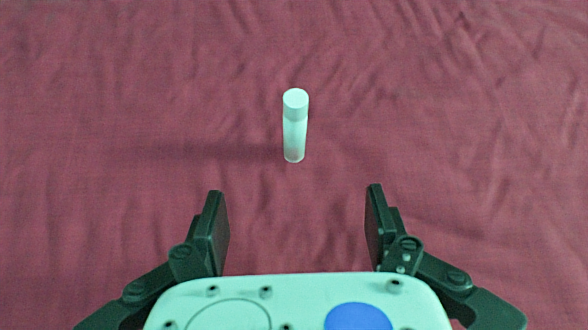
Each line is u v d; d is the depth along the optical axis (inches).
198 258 6.59
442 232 11.37
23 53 14.08
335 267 10.86
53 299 10.34
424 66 14.16
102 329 5.84
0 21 14.76
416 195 11.88
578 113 13.36
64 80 13.57
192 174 12.05
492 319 5.66
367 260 10.96
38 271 10.66
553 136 12.92
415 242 6.78
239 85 13.62
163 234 11.19
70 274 10.64
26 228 11.19
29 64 13.86
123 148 12.42
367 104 13.36
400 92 13.62
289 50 14.38
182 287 5.71
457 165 12.37
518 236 11.36
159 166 12.15
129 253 10.92
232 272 10.74
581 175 12.29
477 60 14.34
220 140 12.61
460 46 14.63
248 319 5.04
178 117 12.98
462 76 13.99
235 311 5.18
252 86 13.61
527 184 12.12
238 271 10.76
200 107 13.17
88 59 14.01
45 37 14.44
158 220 11.37
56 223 11.27
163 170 12.09
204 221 7.27
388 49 14.50
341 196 11.82
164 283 6.45
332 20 15.11
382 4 15.56
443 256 11.05
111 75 13.71
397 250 6.52
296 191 11.86
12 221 11.27
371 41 14.66
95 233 11.16
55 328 10.03
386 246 6.93
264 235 11.23
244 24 14.93
